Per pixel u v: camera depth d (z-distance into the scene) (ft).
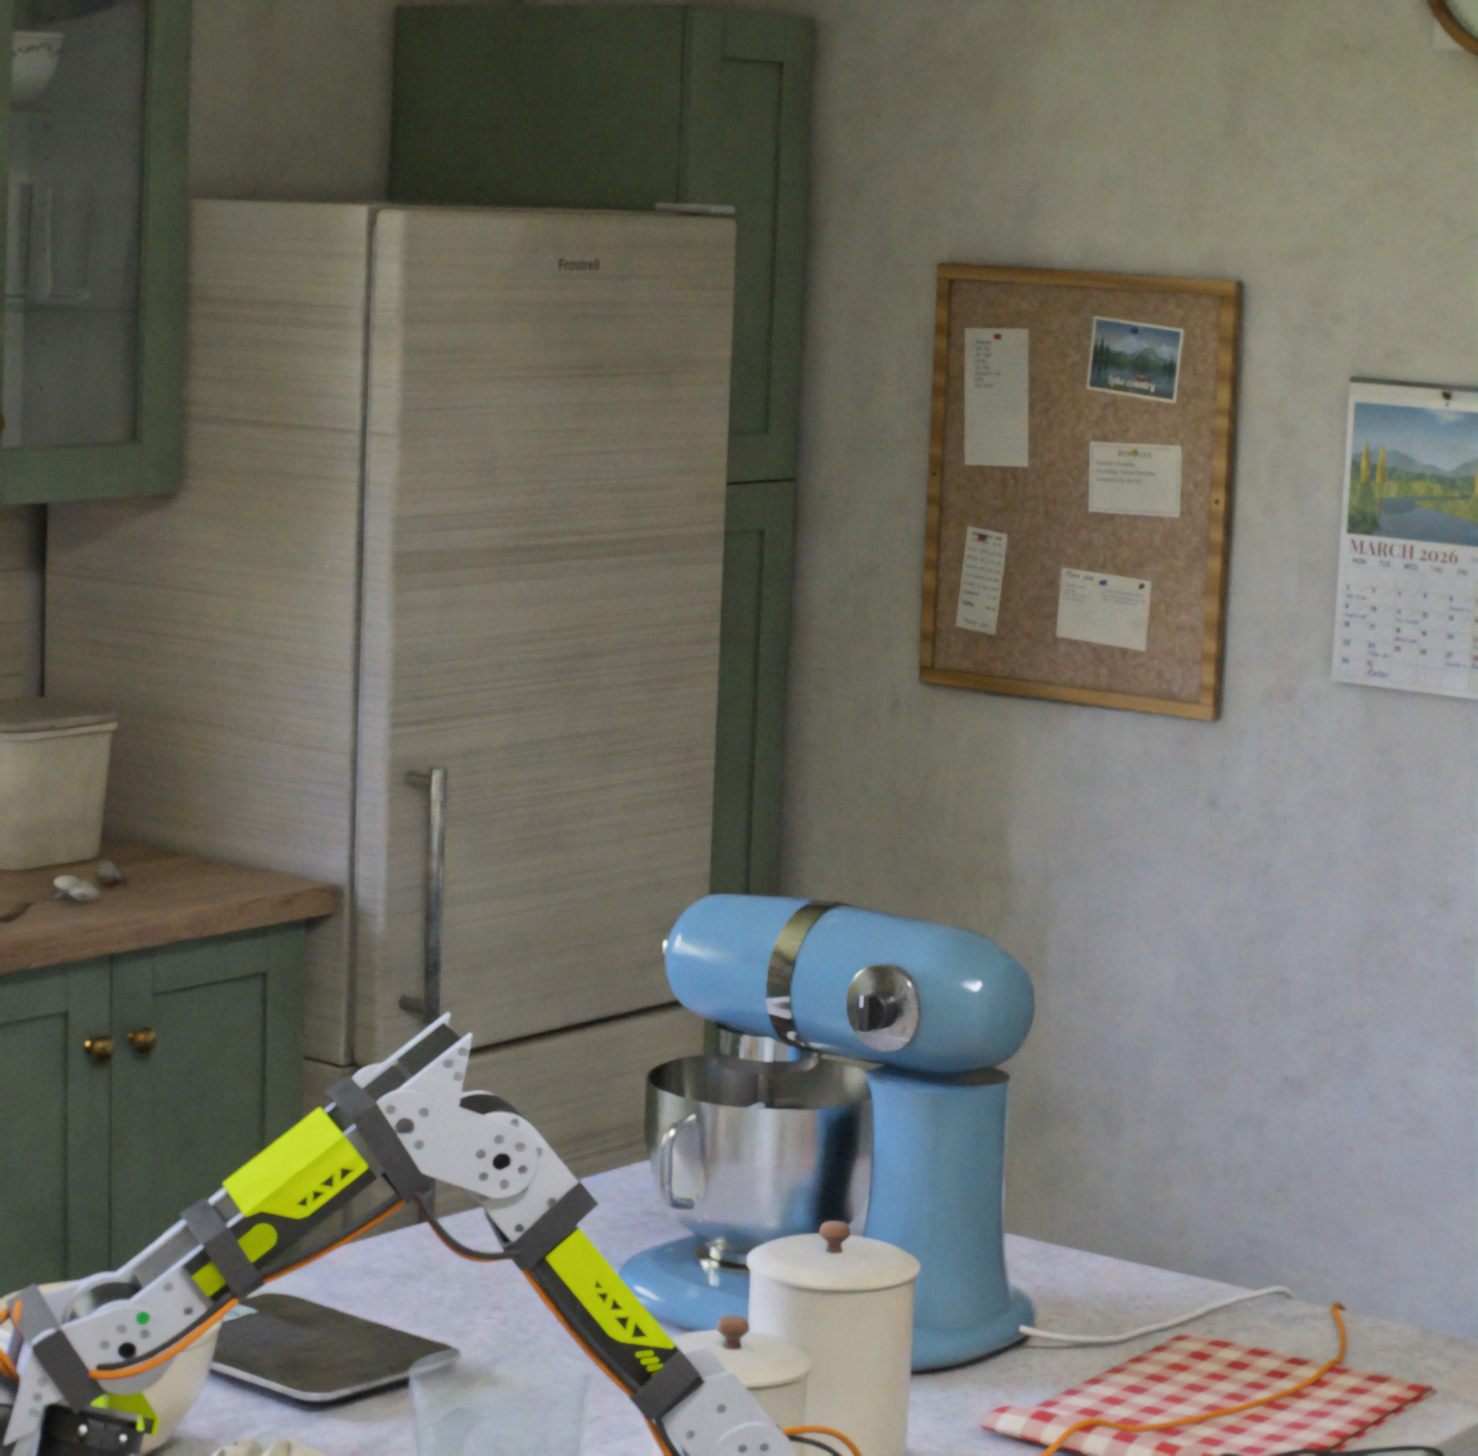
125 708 16.755
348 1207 16.244
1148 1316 10.204
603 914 17.089
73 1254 15.175
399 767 15.868
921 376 17.973
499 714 16.341
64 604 16.942
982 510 17.772
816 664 18.520
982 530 17.776
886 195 17.996
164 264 16.066
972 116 17.649
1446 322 16.231
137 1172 15.416
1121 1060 17.638
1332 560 16.698
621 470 16.798
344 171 18.388
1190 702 17.167
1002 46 17.506
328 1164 7.108
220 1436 8.916
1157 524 17.186
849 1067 10.380
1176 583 17.154
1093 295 17.278
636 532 16.938
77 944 14.815
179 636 16.496
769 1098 10.144
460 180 18.348
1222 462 16.920
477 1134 7.195
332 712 15.962
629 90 17.648
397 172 18.599
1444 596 16.330
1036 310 17.478
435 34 18.362
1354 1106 16.884
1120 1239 17.732
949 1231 9.672
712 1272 10.076
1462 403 16.194
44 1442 7.102
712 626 17.469
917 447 18.027
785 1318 8.684
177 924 15.249
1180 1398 9.440
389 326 15.556
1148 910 17.470
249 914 15.579
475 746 16.241
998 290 17.597
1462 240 16.143
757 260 18.031
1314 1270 17.089
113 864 15.725
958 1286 9.691
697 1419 7.448
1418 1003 16.635
